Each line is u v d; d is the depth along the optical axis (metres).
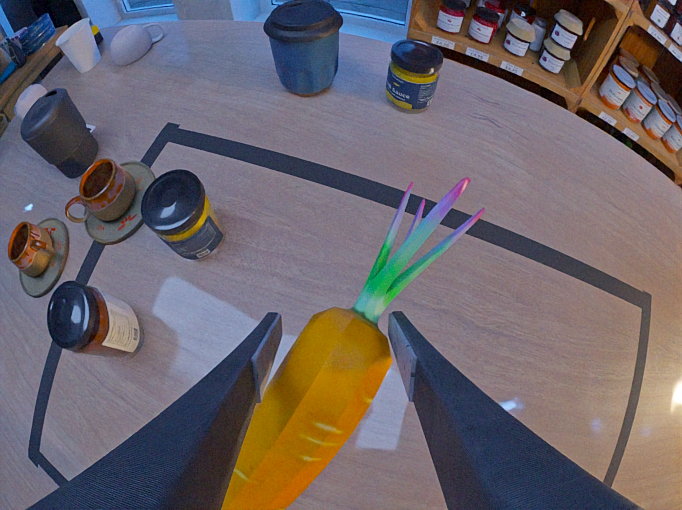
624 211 0.380
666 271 0.345
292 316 0.334
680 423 0.252
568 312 0.330
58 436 0.270
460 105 0.437
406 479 0.274
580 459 0.265
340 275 0.349
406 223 0.370
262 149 0.406
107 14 1.411
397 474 0.276
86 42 0.450
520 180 0.392
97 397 0.295
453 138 0.414
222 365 0.069
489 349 0.319
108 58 0.519
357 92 0.442
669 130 0.604
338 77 0.455
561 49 0.627
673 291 0.333
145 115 0.439
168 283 0.345
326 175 0.391
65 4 1.103
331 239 0.363
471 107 0.437
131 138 0.423
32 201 0.392
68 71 0.524
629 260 0.352
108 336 0.256
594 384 0.297
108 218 0.350
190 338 0.324
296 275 0.349
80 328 0.227
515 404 0.297
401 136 0.413
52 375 0.298
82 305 0.234
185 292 0.342
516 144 0.414
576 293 0.338
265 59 0.475
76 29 0.444
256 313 0.335
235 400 0.060
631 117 0.657
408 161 0.399
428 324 0.330
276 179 0.390
